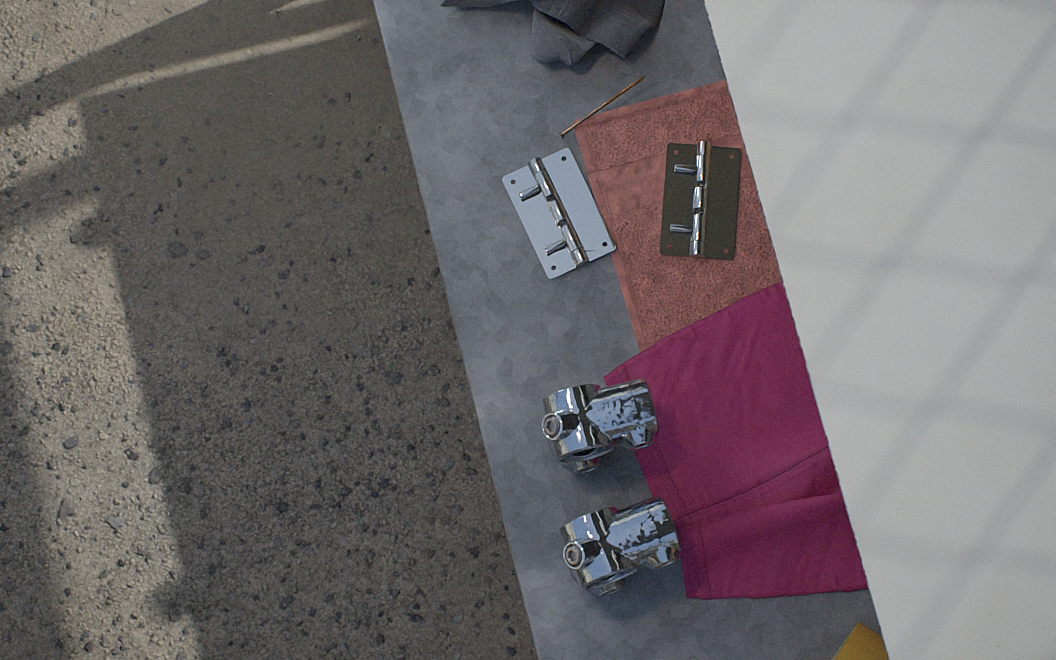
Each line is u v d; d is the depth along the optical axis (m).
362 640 3.079
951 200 1.497
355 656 3.075
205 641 3.079
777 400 2.259
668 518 2.154
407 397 3.146
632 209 2.301
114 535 3.108
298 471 3.125
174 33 3.251
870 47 1.521
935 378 1.479
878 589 1.462
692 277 2.287
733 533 2.221
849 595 2.227
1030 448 1.464
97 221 3.196
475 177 2.312
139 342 3.162
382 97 3.232
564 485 2.249
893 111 1.512
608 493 2.247
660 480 2.245
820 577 2.228
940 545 1.461
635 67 2.335
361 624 3.084
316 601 3.090
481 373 2.271
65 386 3.149
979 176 1.497
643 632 2.220
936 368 1.480
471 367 2.273
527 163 2.315
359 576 3.097
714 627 2.221
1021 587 1.450
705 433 2.252
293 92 3.234
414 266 3.183
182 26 3.254
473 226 2.302
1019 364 1.474
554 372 2.272
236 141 3.219
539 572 2.232
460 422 3.139
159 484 3.122
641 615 2.223
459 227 2.301
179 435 3.135
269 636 3.080
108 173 3.210
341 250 3.188
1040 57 1.505
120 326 3.166
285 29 3.253
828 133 1.515
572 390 2.179
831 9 1.529
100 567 3.099
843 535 2.234
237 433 3.136
